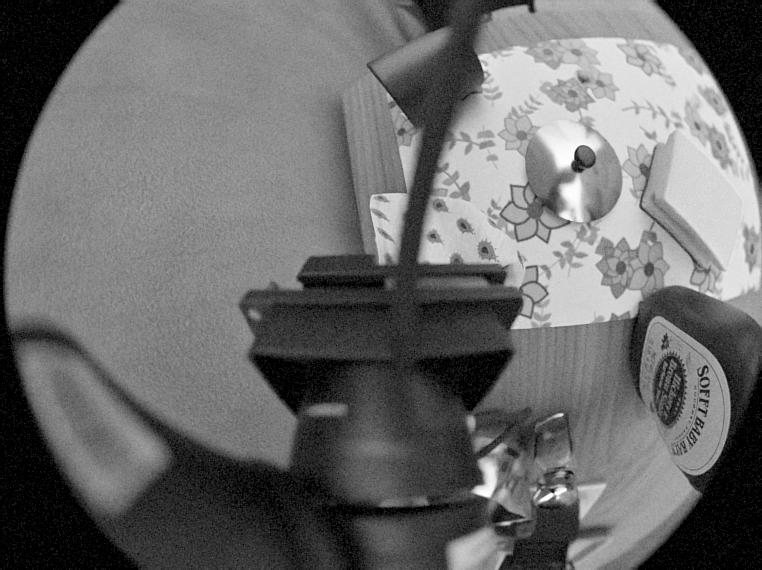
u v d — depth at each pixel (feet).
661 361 0.193
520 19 0.305
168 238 0.328
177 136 0.309
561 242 0.464
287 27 0.533
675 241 0.235
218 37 0.293
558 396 0.498
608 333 0.402
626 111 0.242
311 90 0.714
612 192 0.328
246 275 0.507
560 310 0.486
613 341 0.391
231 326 0.454
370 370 0.169
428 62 0.359
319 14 0.701
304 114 0.689
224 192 0.453
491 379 0.217
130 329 0.232
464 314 0.213
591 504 0.311
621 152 0.299
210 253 0.423
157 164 0.280
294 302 0.214
